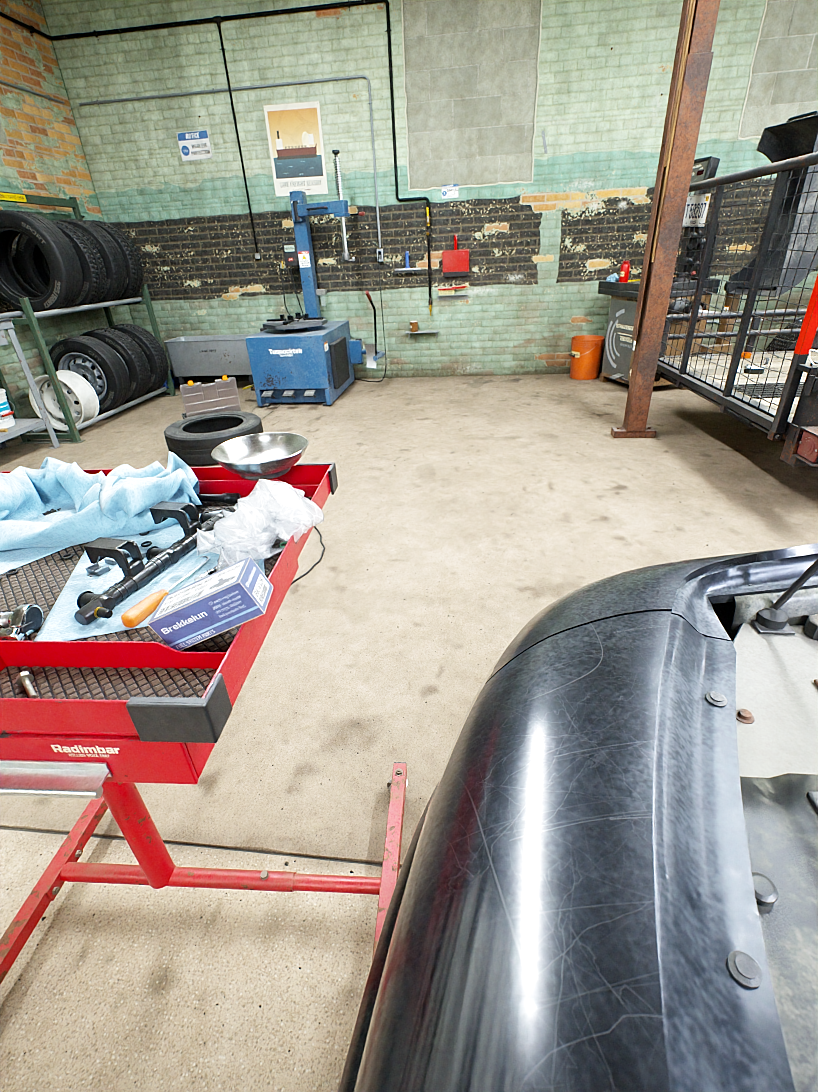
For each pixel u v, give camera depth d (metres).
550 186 4.557
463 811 0.427
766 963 0.322
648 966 0.294
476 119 4.390
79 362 4.319
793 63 3.995
